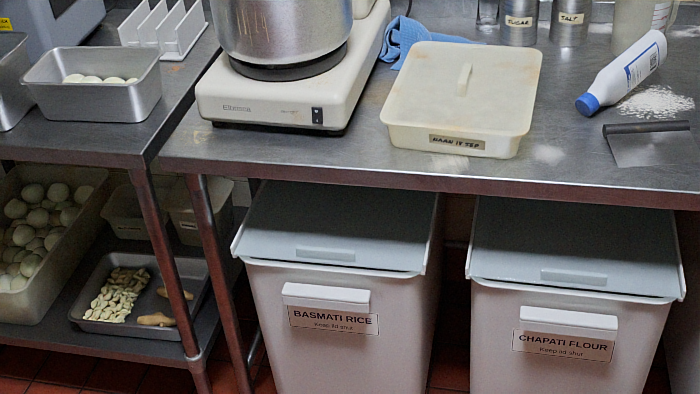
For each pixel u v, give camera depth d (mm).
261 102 1410
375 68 1636
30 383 2174
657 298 1387
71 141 1490
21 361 2240
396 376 1695
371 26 1582
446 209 2207
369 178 1359
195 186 1494
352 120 1478
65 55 1605
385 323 1587
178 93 1610
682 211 1850
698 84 1497
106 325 1909
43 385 2163
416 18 1817
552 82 1540
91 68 1611
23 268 2013
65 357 2241
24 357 2252
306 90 1388
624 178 1277
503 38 1675
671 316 1912
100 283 2060
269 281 1575
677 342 1832
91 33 1880
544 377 1591
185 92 1612
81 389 2145
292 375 1772
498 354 1576
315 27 1346
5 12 1624
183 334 1805
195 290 2053
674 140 1337
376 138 1423
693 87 1489
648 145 1333
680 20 1694
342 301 1507
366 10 1595
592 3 1713
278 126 1480
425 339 1759
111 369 2193
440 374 2100
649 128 1354
